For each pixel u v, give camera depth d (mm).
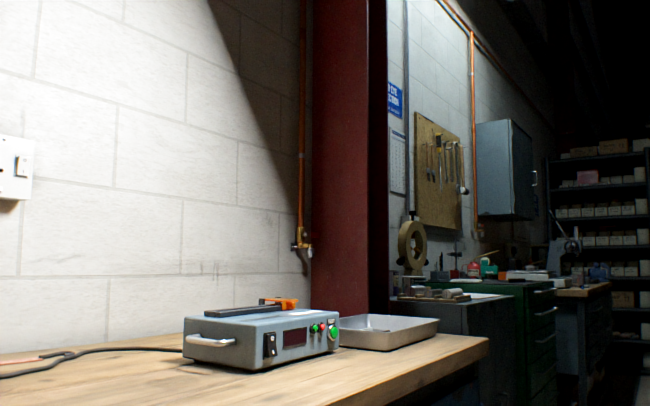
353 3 1771
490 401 1853
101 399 632
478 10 3678
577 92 8418
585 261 5078
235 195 1477
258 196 1561
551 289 2470
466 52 3379
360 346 1017
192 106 1362
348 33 1771
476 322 1767
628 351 4866
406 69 2513
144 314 1201
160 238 1251
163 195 1266
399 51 2491
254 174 1551
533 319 2269
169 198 1280
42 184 1020
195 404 618
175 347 1034
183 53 1347
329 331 948
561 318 2859
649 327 4625
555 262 3967
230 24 1504
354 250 1673
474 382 1123
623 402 3674
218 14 1464
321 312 978
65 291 1046
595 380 3718
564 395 3051
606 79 14433
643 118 17300
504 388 2014
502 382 1996
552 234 5153
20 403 596
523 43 4904
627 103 16599
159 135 1267
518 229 4234
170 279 1269
